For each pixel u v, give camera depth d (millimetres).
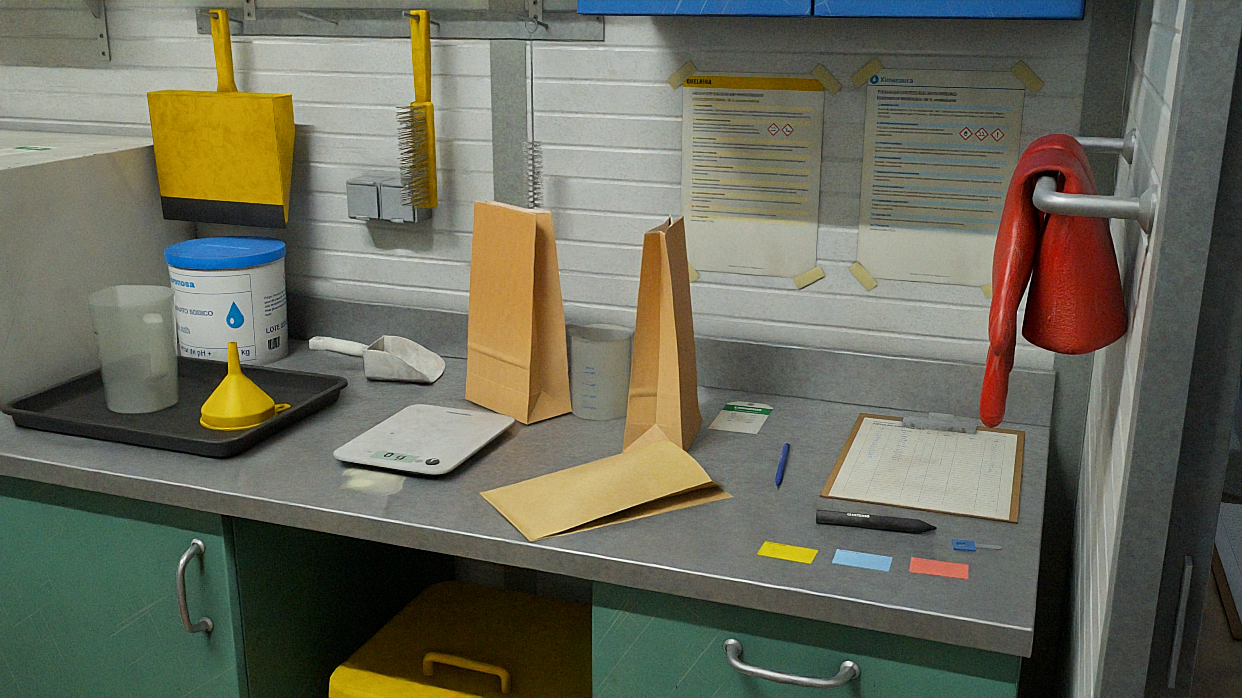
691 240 1827
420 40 1818
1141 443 752
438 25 1871
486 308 1734
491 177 1917
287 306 2103
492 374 1740
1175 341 728
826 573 1265
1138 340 859
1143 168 1015
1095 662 940
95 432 1628
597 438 1648
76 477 1548
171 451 1595
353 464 1554
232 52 2023
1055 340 982
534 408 1705
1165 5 963
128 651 1638
